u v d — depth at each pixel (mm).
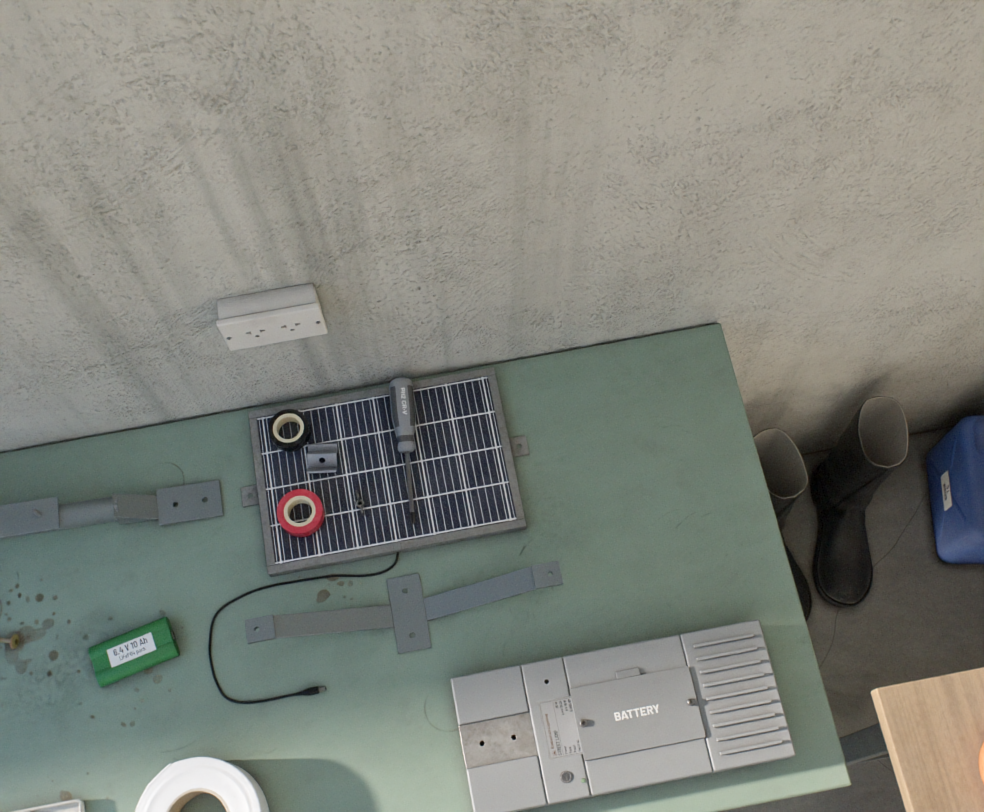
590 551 1575
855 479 2115
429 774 1479
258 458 1615
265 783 1481
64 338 1386
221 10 936
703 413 1640
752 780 1467
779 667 1515
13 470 1636
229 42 971
